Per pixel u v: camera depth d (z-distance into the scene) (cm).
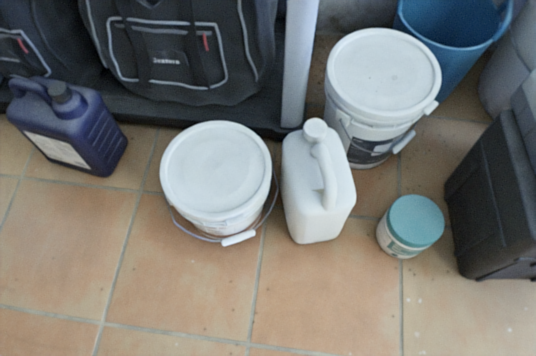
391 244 87.6
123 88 106.1
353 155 96.2
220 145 82.8
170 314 88.0
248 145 82.7
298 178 76.7
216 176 79.7
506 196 71.1
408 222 83.6
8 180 102.7
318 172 76.6
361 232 95.5
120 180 102.3
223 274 91.6
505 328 85.7
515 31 92.9
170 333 86.5
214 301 89.1
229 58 85.4
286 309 88.2
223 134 84.0
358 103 78.6
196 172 80.2
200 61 83.1
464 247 86.8
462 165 89.3
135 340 85.8
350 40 86.2
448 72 94.8
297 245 94.4
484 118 109.1
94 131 89.3
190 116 102.0
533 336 84.8
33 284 91.1
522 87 70.4
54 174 103.3
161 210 98.6
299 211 76.3
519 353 83.4
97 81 107.2
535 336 84.8
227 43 81.3
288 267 92.1
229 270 92.0
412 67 83.1
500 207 73.0
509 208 70.1
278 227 96.3
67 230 96.6
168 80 92.2
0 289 90.6
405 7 101.2
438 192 99.8
